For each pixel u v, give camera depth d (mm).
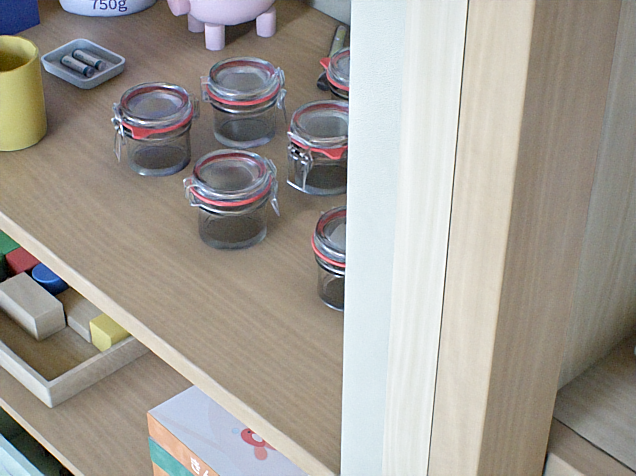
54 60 1547
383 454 1015
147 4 1639
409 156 827
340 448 1097
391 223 872
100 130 1446
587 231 956
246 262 1278
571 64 748
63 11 1644
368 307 937
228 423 1407
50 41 1589
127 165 1397
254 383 1154
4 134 1399
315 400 1139
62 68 1535
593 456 1006
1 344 1657
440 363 904
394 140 830
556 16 713
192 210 1339
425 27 762
